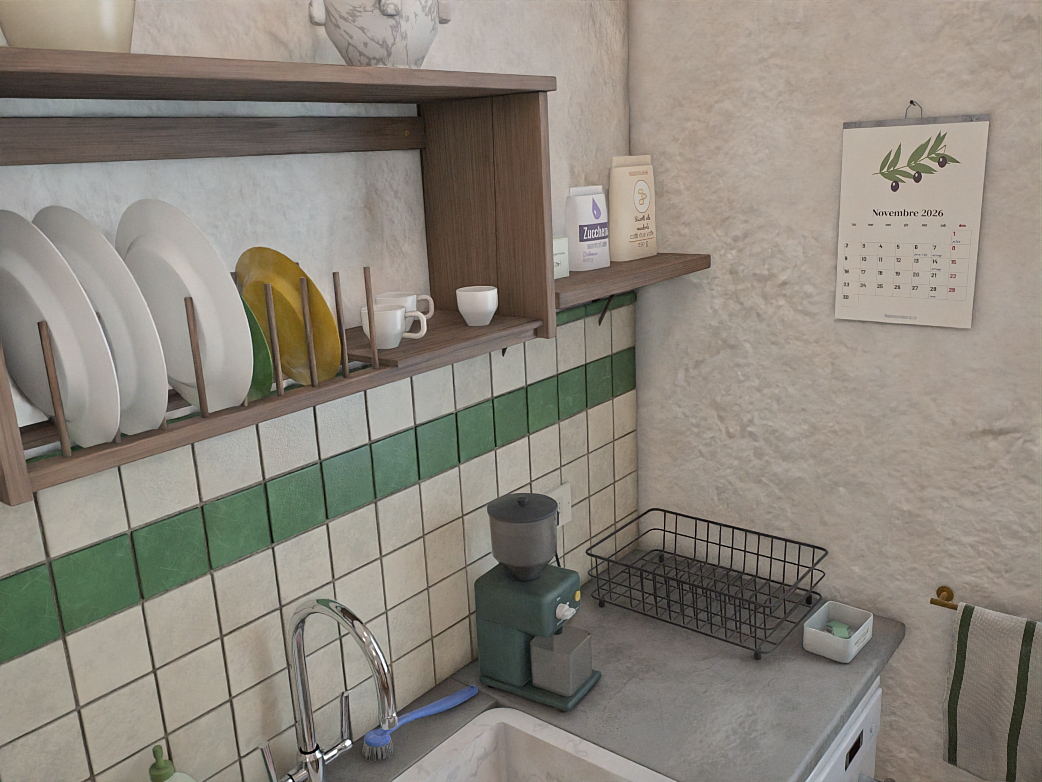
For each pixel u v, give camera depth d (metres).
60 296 0.800
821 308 1.726
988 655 1.614
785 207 1.725
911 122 1.540
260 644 1.294
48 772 1.072
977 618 1.616
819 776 1.452
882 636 1.711
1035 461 1.550
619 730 1.473
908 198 1.572
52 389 0.816
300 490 1.315
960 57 1.479
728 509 1.965
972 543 1.650
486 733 1.494
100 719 1.114
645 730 1.470
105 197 1.048
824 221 1.684
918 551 1.717
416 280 1.462
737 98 1.735
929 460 1.664
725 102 1.752
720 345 1.883
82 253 0.846
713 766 1.377
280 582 1.308
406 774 1.397
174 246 0.920
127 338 0.849
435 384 1.511
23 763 1.047
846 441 1.757
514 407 1.690
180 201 1.122
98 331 0.794
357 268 1.361
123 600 1.118
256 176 1.203
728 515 1.968
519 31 1.582
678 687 1.582
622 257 1.747
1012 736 1.625
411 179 1.425
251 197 1.201
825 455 1.792
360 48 1.129
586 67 1.751
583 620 1.823
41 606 1.038
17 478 0.771
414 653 1.559
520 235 1.337
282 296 1.040
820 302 1.725
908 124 1.543
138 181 1.077
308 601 1.233
